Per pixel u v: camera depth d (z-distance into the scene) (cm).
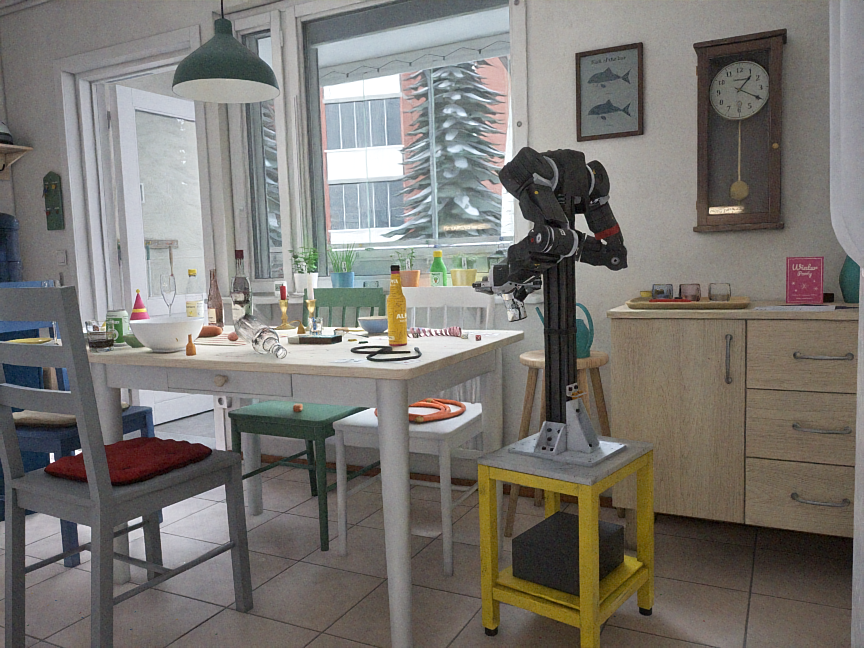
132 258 417.4
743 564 217.6
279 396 180.7
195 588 213.9
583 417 181.0
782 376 200.0
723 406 208.0
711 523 250.9
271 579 218.3
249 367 175.4
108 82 400.9
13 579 179.6
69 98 390.5
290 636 184.5
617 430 223.2
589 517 159.3
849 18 27.2
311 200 328.2
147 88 502.5
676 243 249.4
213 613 198.1
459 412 233.9
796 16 225.8
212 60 205.4
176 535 257.2
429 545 240.0
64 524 231.1
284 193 331.6
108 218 410.4
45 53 391.5
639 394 218.9
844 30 27.6
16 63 403.7
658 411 216.8
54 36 386.8
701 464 212.5
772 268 236.2
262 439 347.0
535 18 264.4
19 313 159.4
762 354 201.8
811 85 225.8
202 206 348.2
